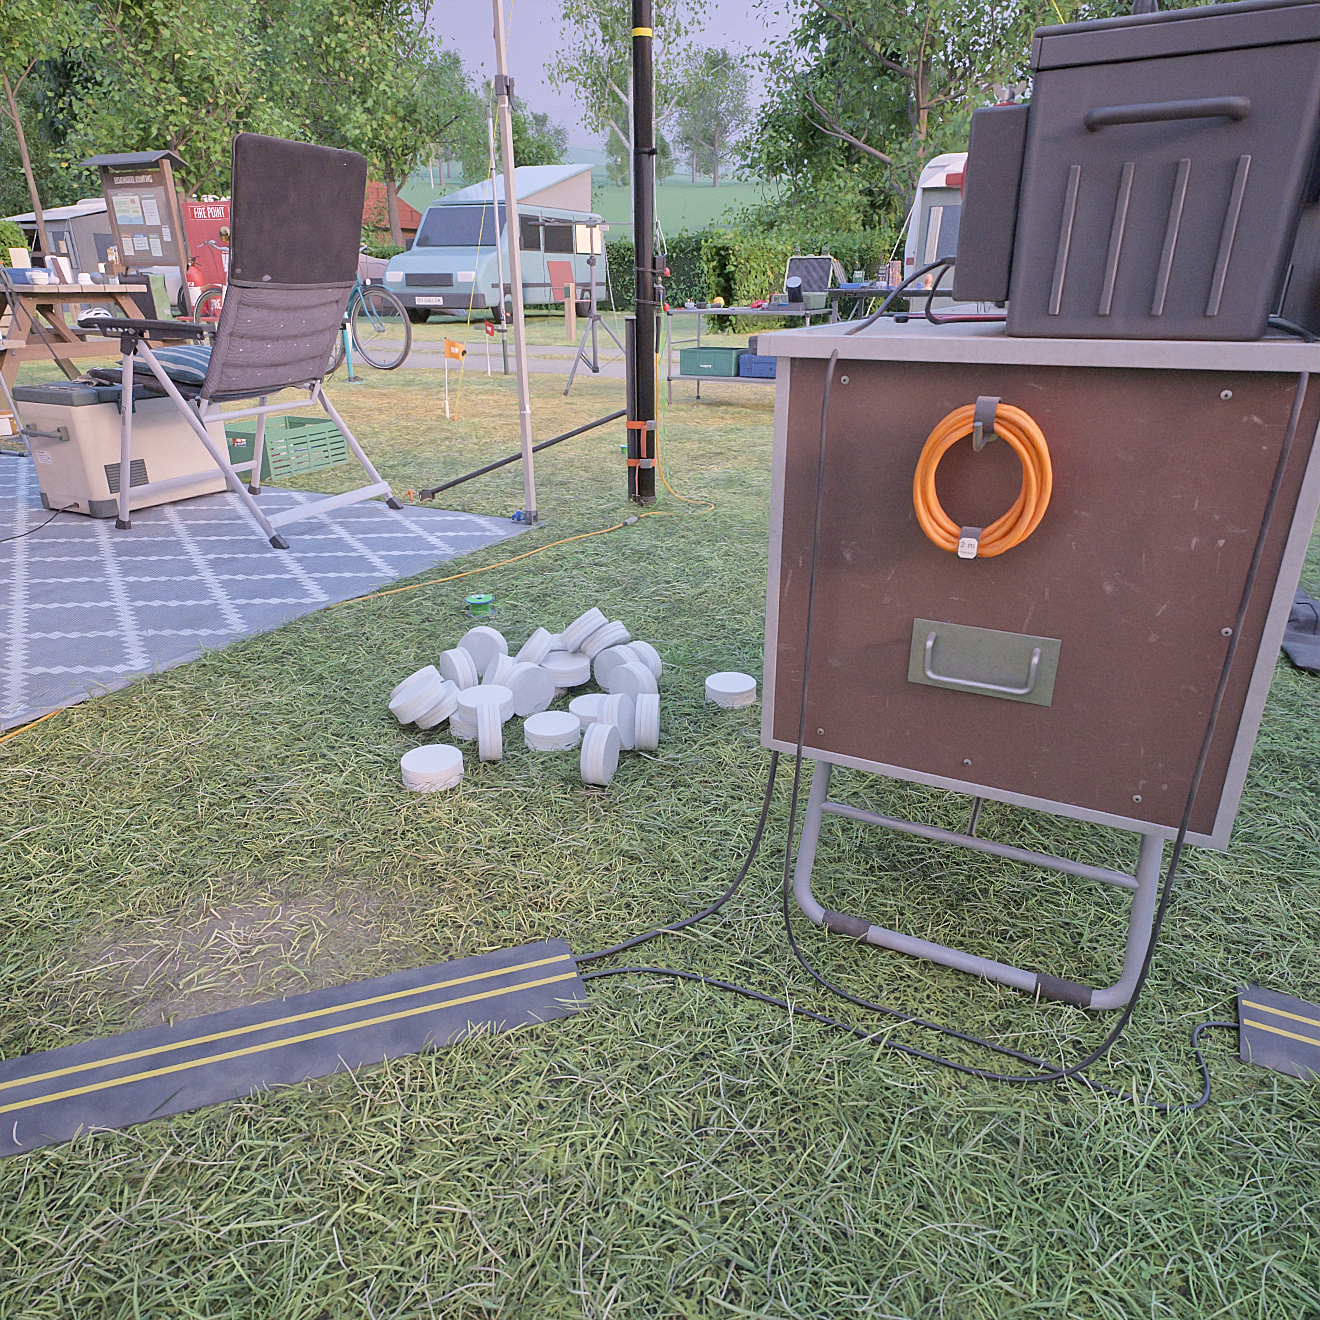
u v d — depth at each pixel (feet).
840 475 3.093
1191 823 2.956
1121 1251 2.655
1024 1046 3.427
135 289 19.997
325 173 9.373
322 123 84.848
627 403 10.960
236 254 8.758
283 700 6.174
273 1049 3.372
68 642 7.189
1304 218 3.691
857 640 3.264
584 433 16.886
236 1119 3.145
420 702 5.538
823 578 3.244
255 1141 3.033
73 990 3.718
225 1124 3.081
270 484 12.689
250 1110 3.178
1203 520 2.659
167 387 9.475
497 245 25.553
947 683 3.101
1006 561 2.943
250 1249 2.730
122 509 10.326
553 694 6.045
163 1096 3.207
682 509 11.357
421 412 19.424
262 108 52.685
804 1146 3.035
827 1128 3.098
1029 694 3.047
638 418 10.998
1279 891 4.288
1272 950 3.892
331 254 9.862
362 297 27.706
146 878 4.402
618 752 5.298
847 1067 3.322
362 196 9.932
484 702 5.605
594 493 12.013
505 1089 3.249
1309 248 3.335
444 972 3.753
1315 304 2.897
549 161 114.757
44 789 5.158
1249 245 2.450
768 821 4.835
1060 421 2.739
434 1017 3.515
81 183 102.200
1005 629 3.016
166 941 3.950
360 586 8.494
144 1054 3.357
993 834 4.614
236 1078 3.274
